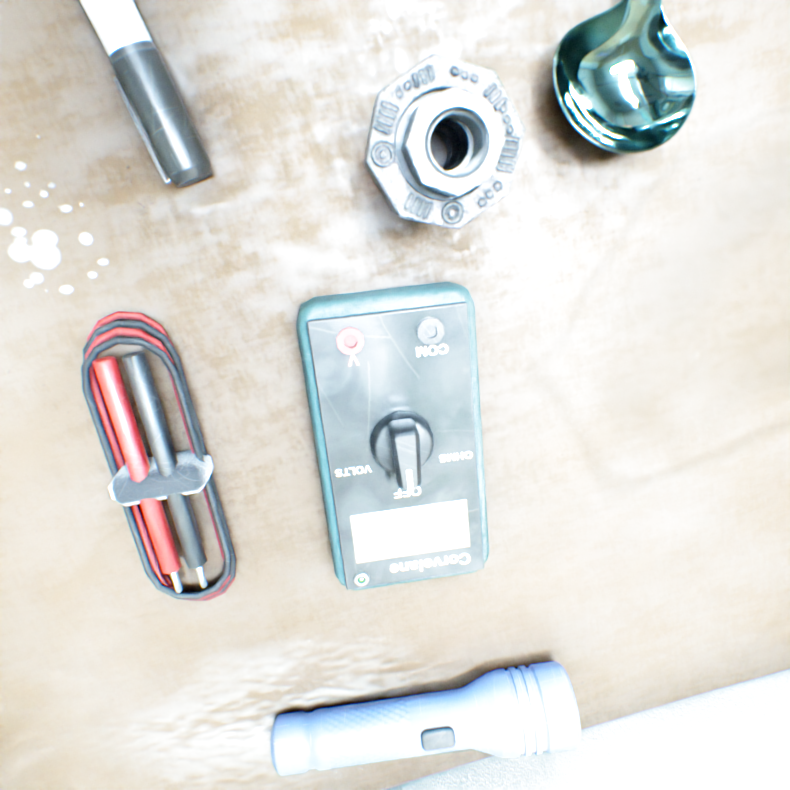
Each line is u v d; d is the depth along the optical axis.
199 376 0.284
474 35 0.251
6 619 0.313
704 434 0.323
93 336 0.266
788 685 0.378
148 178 0.255
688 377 0.312
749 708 0.370
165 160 0.239
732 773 0.339
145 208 0.258
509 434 0.311
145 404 0.262
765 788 0.330
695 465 0.329
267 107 0.251
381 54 0.250
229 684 0.341
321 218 0.267
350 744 0.326
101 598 0.315
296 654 0.339
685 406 0.317
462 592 0.339
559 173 0.272
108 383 0.257
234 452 0.297
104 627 0.320
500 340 0.294
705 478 0.332
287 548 0.318
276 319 0.279
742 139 0.277
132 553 0.309
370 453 0.271
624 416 0.315
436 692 0.345
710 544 0.347
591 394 0.309
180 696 0.340
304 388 0.291
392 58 0.251
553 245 0.282
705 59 0.264
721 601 0.361
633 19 0.249
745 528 0.346
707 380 0.313
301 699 0.349
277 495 0.307
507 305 0.289
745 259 0.295
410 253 0.276
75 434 0.286
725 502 0.339
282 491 0.307
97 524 0.302
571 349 0.300
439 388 0.265
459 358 0.262
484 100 0.201
